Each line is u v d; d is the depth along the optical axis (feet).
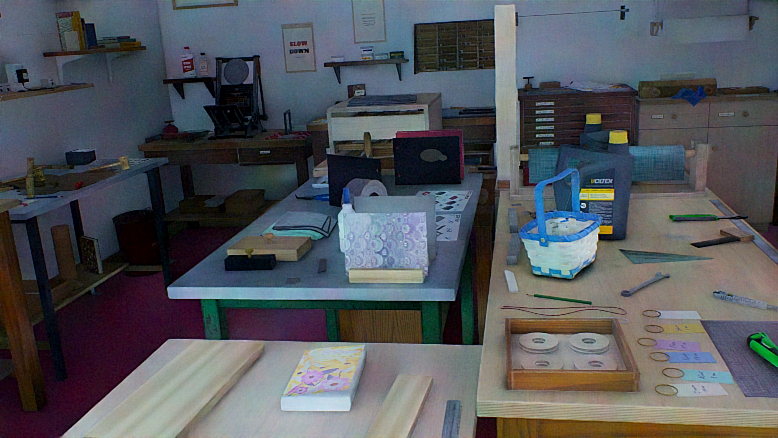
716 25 14.925
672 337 4.366
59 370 10.447
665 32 15.517
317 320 12.137
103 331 12.228
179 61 17.605
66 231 12.769
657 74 15.775
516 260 5.810
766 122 14.623
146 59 16.806
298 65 17.098
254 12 16.956
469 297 9.052
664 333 4.418
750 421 3.546
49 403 9.857
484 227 10.016
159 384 4.680
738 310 4.696
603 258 5.860
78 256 14.149
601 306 4.880
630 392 3.762
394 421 4.068
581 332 4.442
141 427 4.169
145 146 16.160
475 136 14.863
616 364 3.954
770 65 15.333
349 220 5.335
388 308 5.567
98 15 14.908
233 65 16.673
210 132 17.589
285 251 5.959
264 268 5.759
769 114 14.572
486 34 15.929
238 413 4.375
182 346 5.384
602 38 15.772
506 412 3.764
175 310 12.981
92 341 11.841
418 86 16.755
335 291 5.282
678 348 4.210
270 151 15.733
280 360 5.053
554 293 5.179
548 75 16.181
